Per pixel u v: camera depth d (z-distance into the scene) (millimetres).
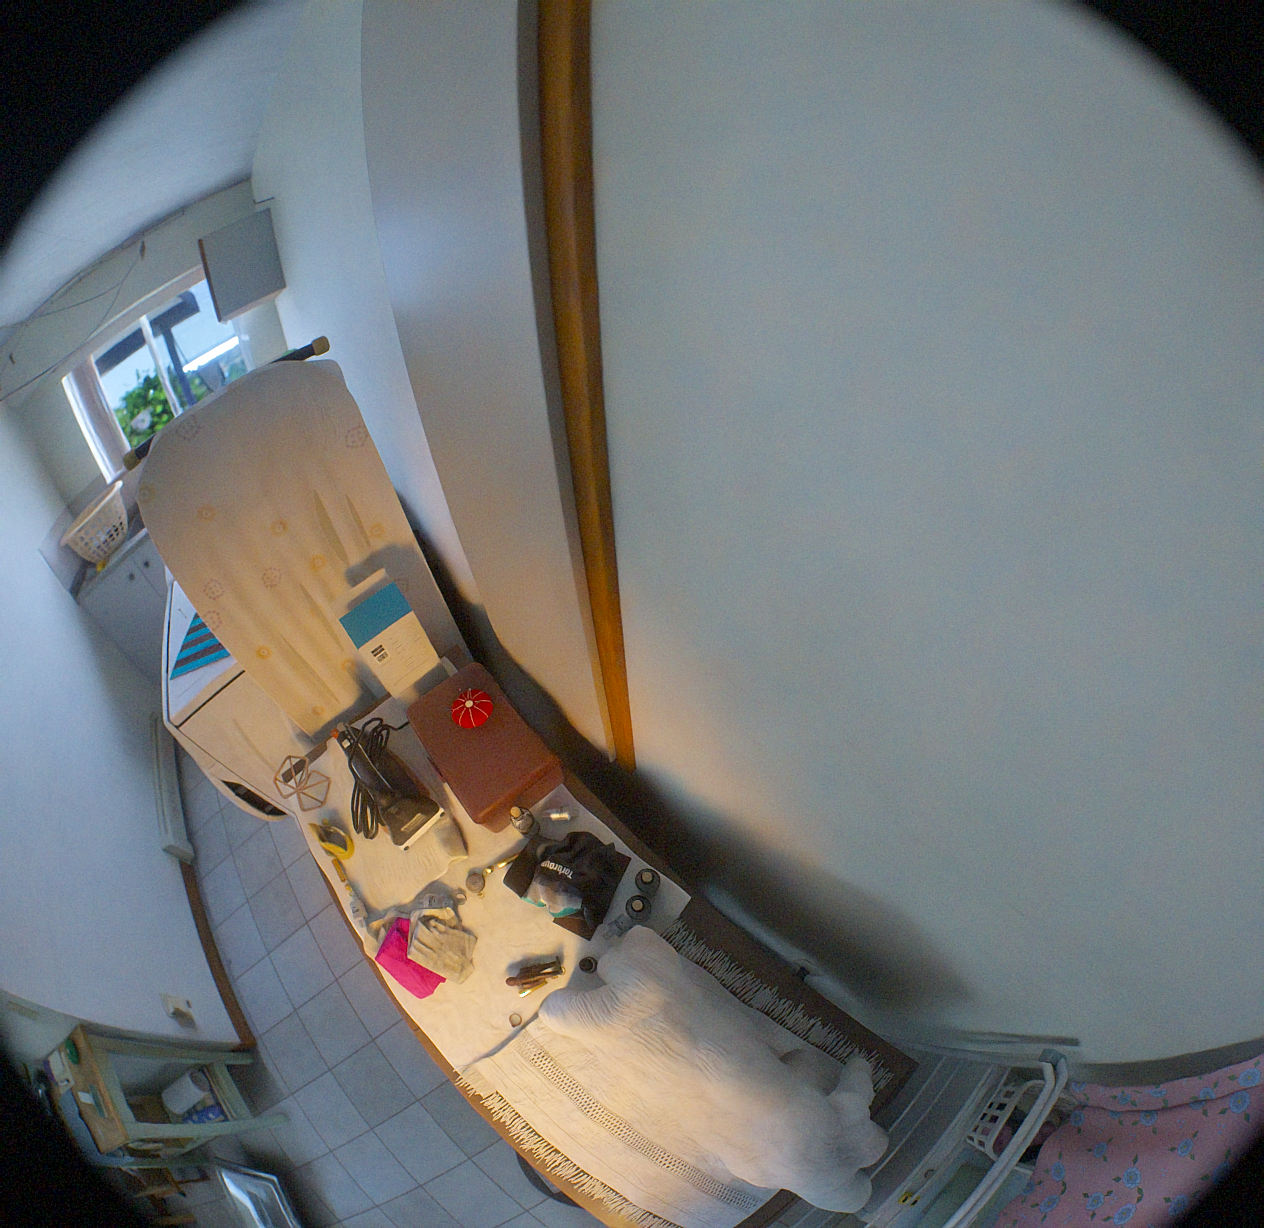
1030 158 63
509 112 147
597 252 237
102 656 1140
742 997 567
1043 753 217
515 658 925
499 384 358
